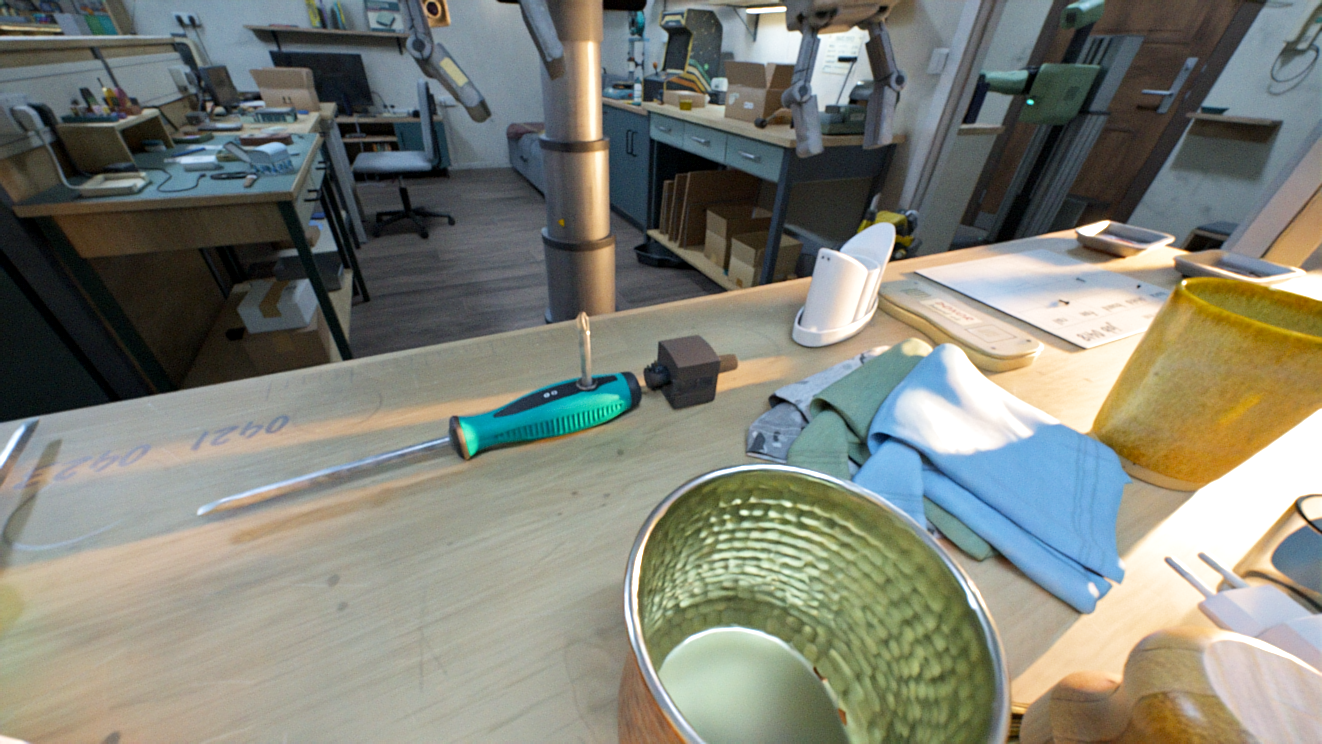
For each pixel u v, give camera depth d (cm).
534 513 24.9
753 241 238.1
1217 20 255.0
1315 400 23.0
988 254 62.7
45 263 110.6
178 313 163.1
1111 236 69.1
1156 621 21.5
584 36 69.7
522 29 445.7
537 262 287.4
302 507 24.6
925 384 29.9
